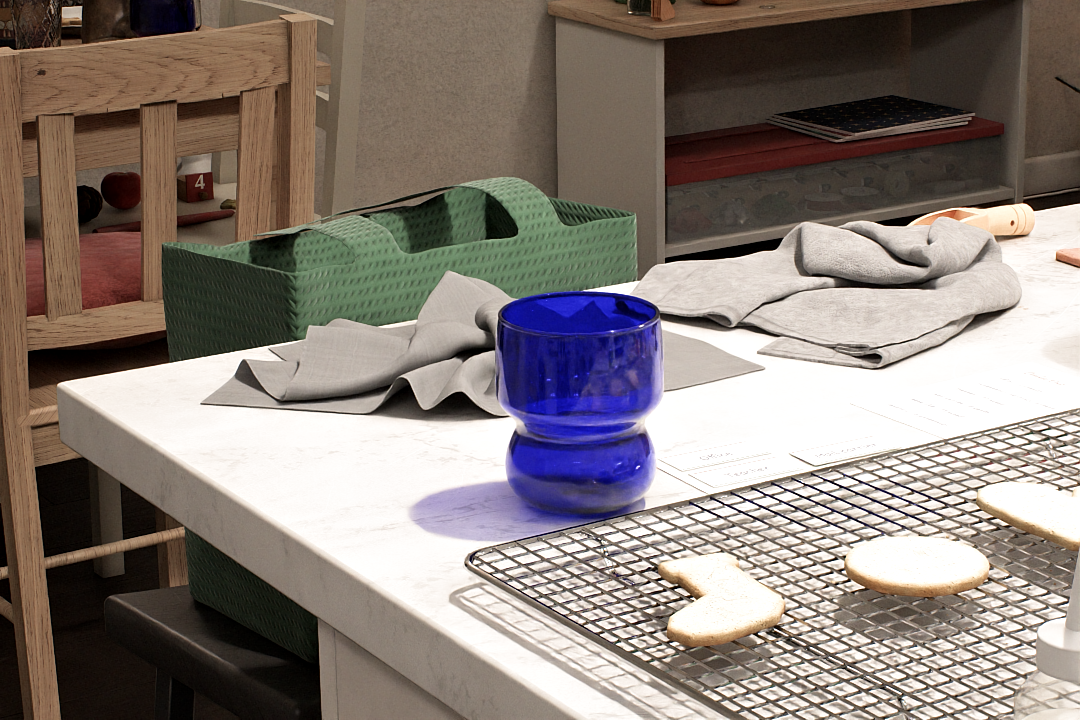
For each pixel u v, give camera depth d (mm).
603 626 1218
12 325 3037
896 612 1229
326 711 1390
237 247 1988
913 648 1188
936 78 5706
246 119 3118
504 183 1968
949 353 1630
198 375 1610
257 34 3090
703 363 1613
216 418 1528
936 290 1718
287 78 3134
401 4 5118
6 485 3096
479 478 1420
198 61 3050
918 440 1470
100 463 1557
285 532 1349
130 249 3289
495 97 5277
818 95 5698
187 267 1908
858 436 1475
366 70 5111
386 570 1291
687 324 1702
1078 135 6119
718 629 1150
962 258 1755
